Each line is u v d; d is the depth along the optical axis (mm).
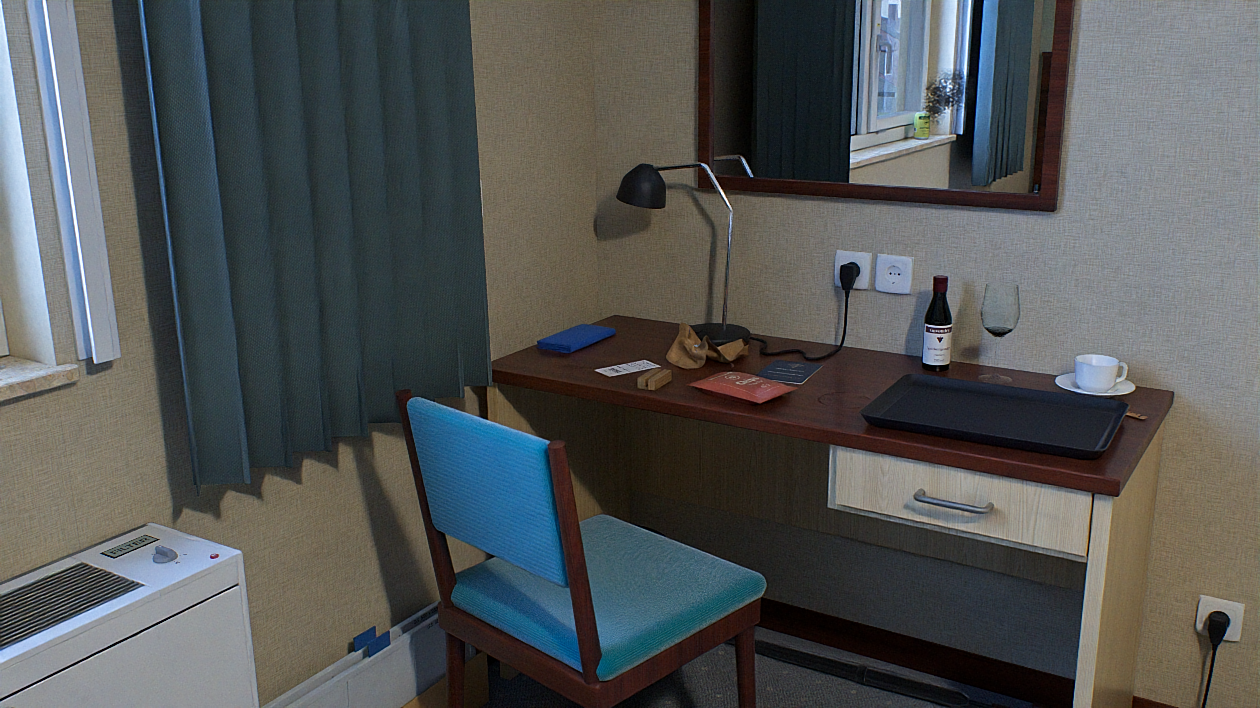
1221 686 2379
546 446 1773
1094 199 2288
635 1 2722
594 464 2900
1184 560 2359
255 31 1829
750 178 2646
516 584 2151
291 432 2005
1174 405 2300
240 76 1777
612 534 2358
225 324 1807
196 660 1761
